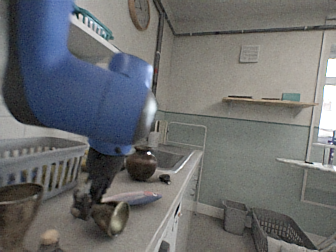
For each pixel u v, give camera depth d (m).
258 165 1.904
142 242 0.331
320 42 1.731
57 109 0.175
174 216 0.612
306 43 1.770
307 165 1.421
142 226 0.379
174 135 2.232
